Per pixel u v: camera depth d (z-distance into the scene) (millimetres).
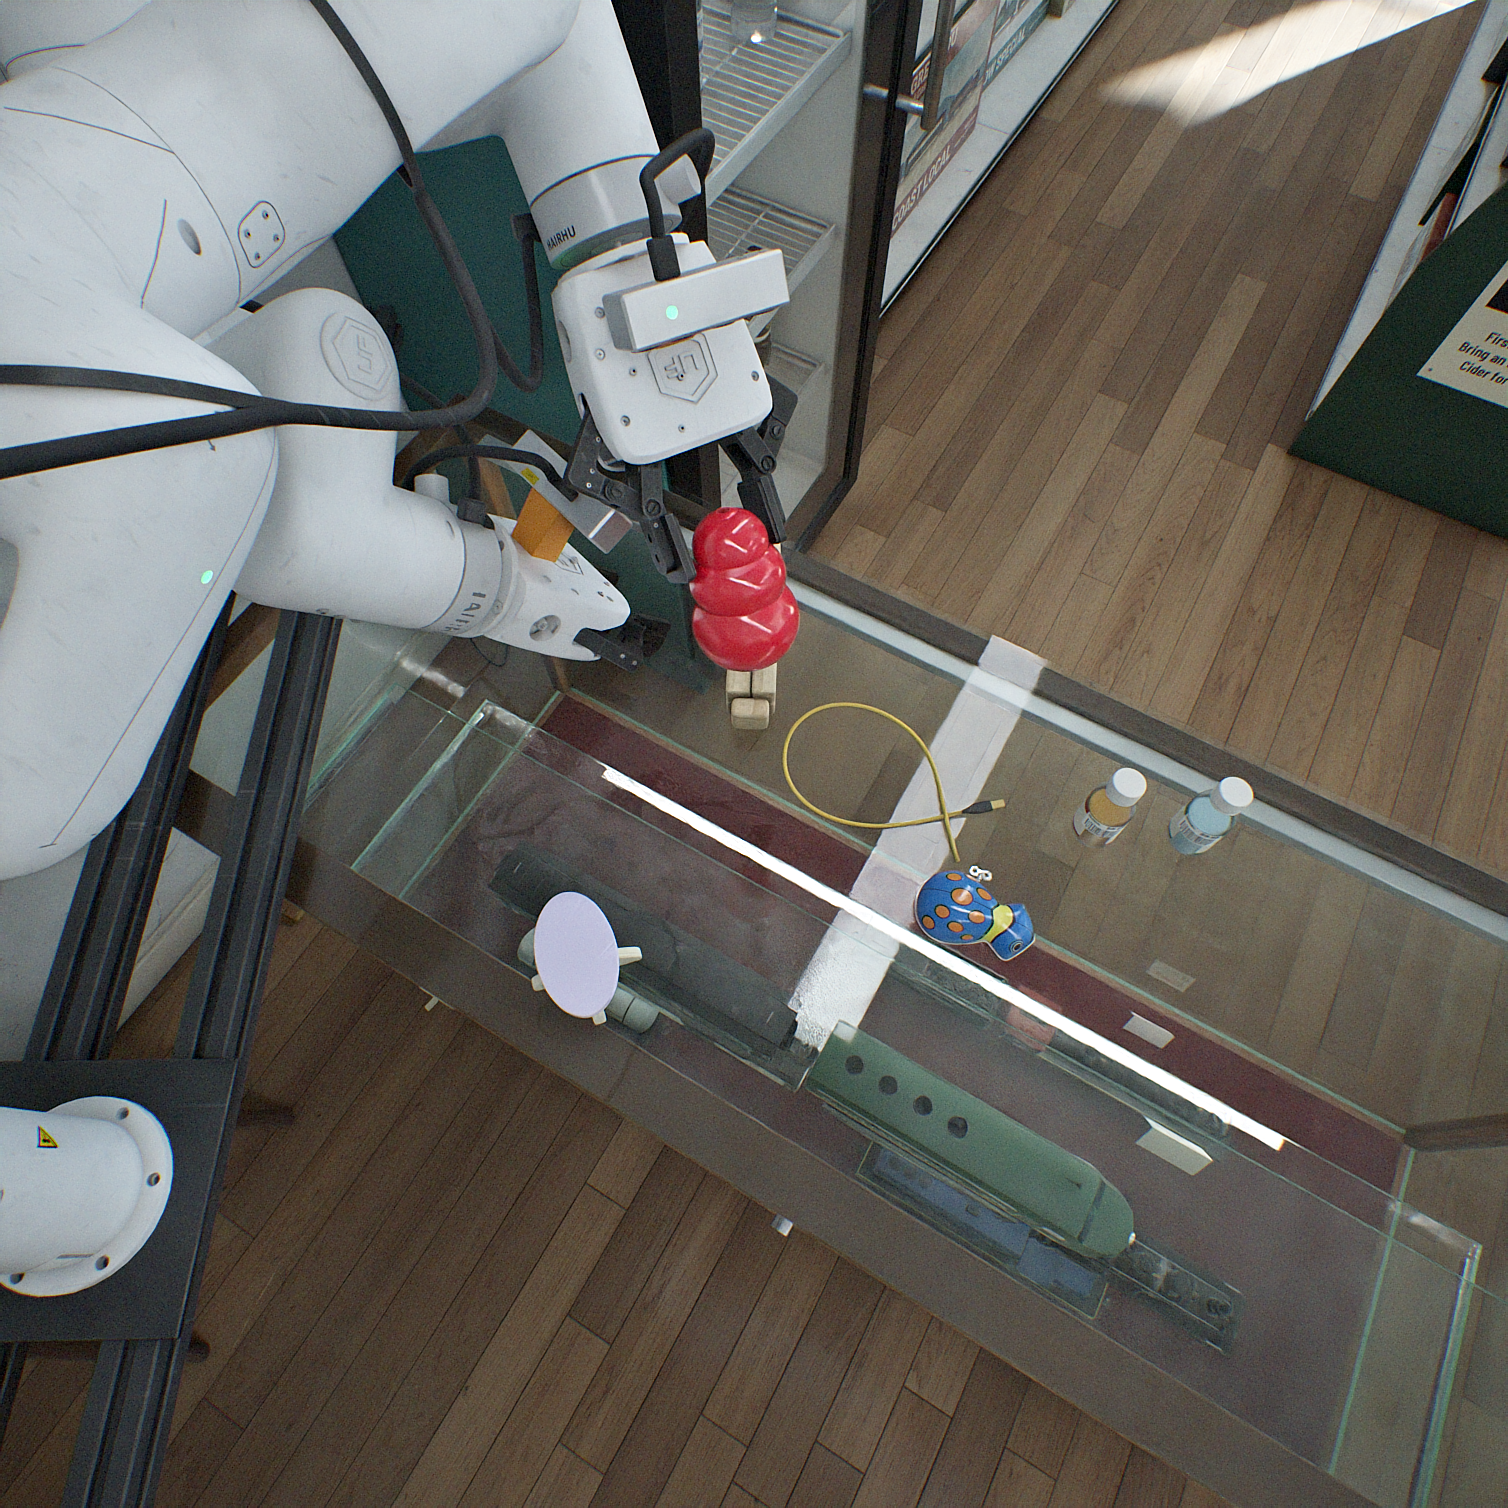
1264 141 2806
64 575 270
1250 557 2140
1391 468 2168
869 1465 1408
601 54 457
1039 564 2128
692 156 948
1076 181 2718
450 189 1124
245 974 739
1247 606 2082
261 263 350
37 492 262
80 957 746
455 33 346
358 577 465
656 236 437
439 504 520
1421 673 2010
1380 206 2679
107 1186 620
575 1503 1386
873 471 2243
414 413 345
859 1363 1464
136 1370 621
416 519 491
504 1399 1440
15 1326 626
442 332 1372
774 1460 1410
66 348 263
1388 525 2182
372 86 334
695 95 905
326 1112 1617
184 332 335
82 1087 691
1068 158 2766
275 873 795
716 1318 1488
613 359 492
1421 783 1899
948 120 2401
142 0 405
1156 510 2197
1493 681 2003
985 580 2108
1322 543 2159
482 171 1073
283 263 363
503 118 469
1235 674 2007
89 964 736
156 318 296
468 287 377
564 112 456
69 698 289
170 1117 683
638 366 497
